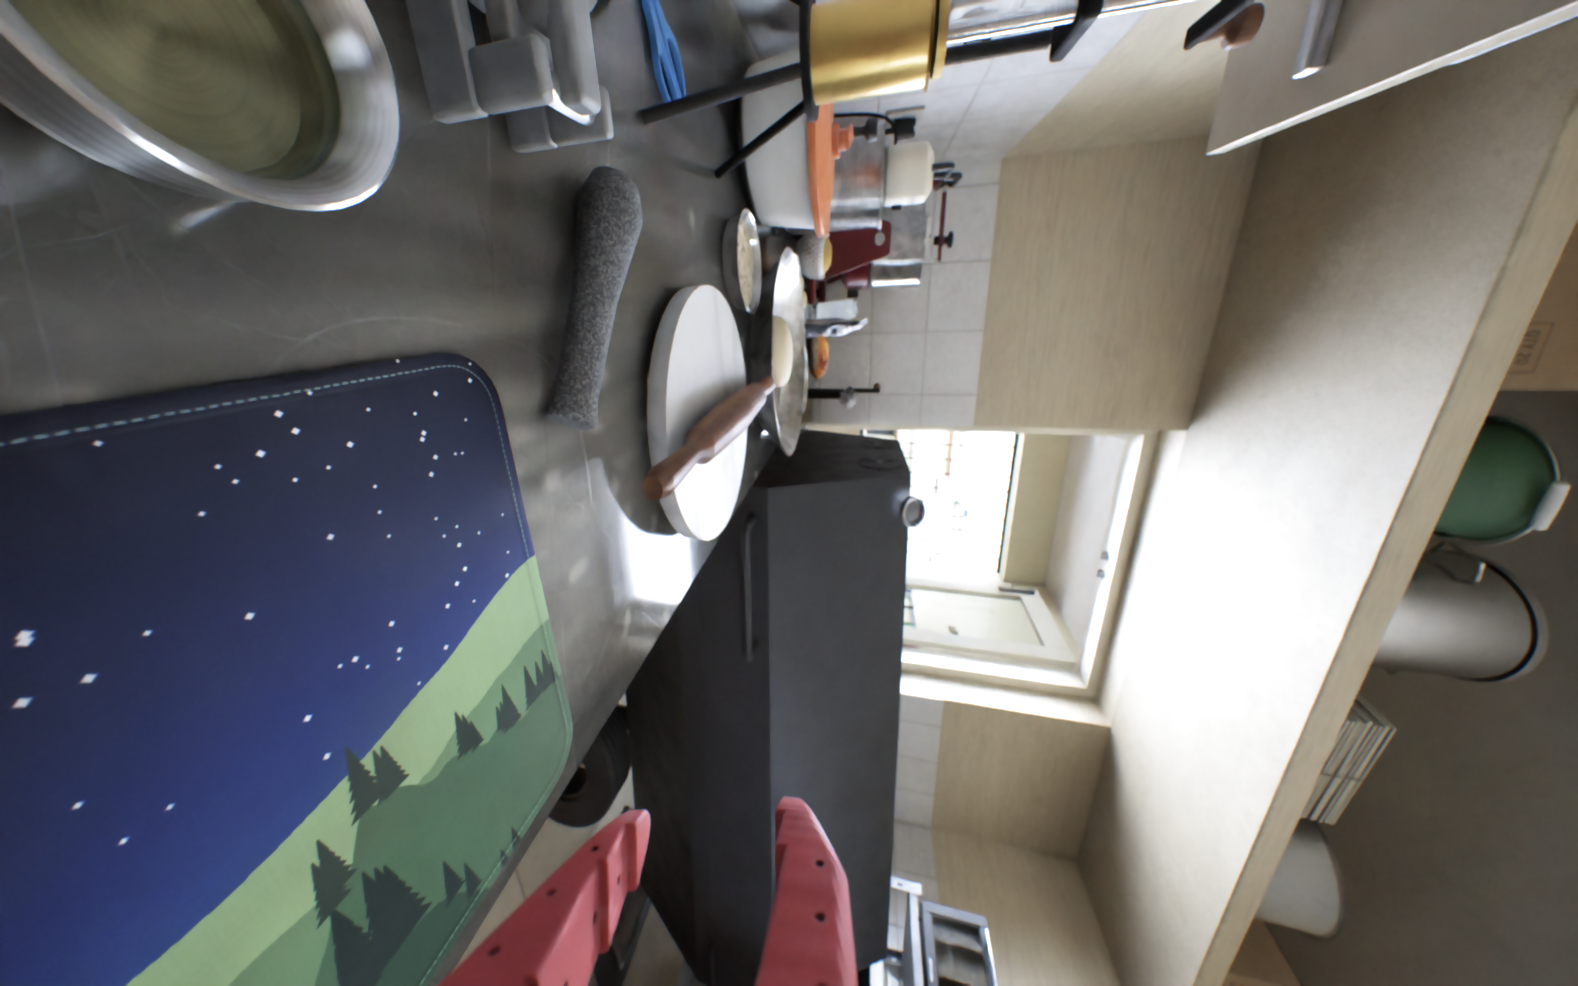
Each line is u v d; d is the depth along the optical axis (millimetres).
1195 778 1327
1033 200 1325
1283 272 1093
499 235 219
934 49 354
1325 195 997
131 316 111
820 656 1017
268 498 136
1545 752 1021
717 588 980
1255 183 1182
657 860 1318
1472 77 757
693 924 1192
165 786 118
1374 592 893
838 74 362
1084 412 1462
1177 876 1388
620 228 263
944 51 343
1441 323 787
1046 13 332
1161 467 1523
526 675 244
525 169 234
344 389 155
